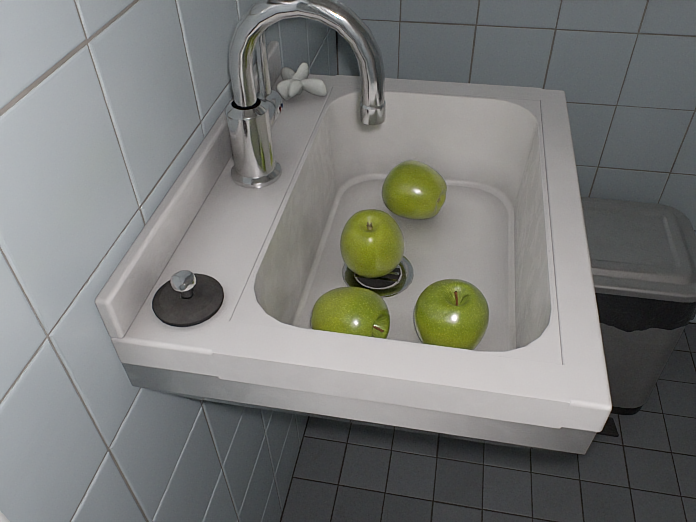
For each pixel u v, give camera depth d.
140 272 0.522
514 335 0.662
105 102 0.471
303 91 0.821
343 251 0.708
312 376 0.490
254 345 0.498
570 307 0.521
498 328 0.676
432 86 0.823
